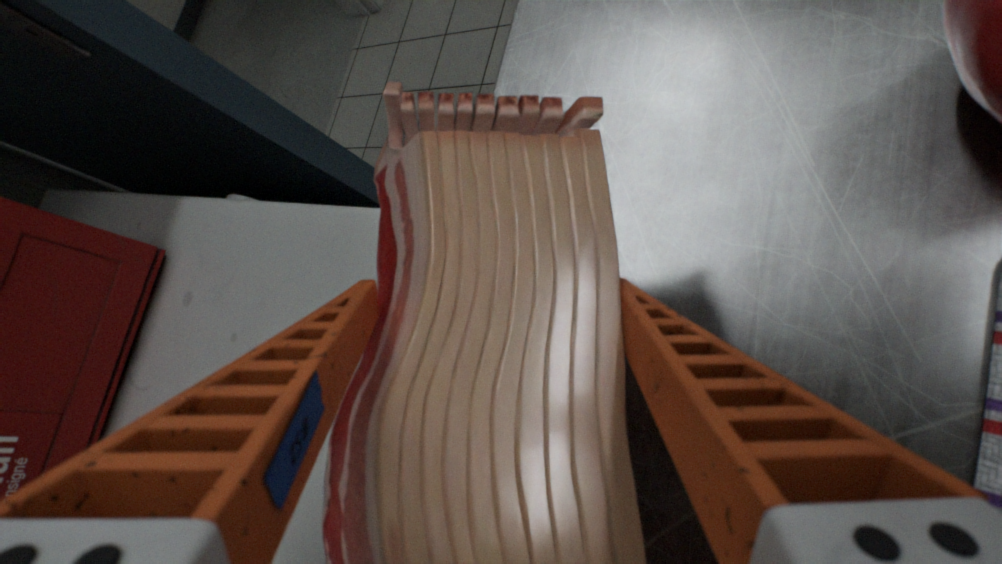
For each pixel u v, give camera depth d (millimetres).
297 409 81
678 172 226
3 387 340
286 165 599
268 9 2204
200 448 74
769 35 223
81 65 452
